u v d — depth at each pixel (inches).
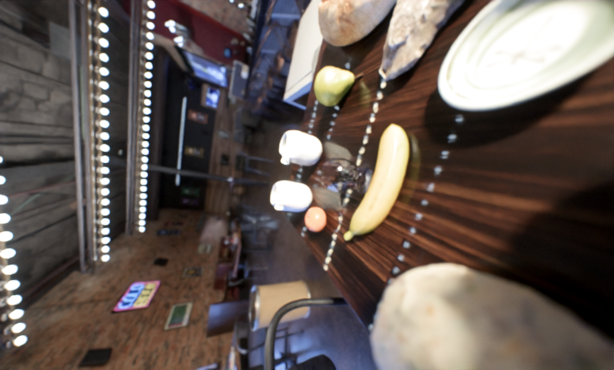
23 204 145.31
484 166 5.31
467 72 5.75
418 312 3.37
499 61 5.11
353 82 11.97
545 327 2.59
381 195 7.43
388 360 3.62
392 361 3.46
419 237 6.76
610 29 3.55
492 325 2.67
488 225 5.05
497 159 5.07
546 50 4.33
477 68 5.56
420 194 6.95
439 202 6.30
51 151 167.27
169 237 330.60
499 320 2.69
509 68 4.89
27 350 140.69
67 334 156.46
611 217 3.47
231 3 220.43
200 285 242.43
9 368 129.43
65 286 196.46
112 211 272.06
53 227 180.88
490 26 5.27
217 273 233.63
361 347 47.68
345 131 12.38
